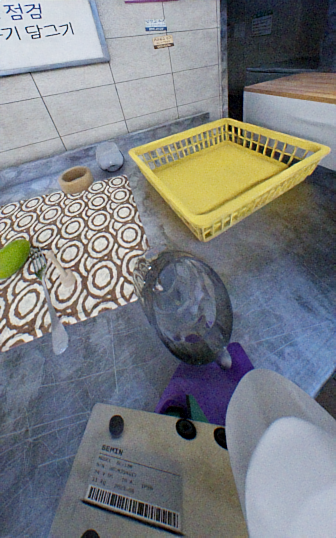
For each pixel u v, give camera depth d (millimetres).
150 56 696
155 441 71
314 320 240
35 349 248
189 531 52
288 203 411
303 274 287
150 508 55
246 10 2798
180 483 60
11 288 318
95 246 370
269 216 387
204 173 537
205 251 338
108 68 648
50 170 639
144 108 756
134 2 609
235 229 370
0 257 329
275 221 375
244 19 2874
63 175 560
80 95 639
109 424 75
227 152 624
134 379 215
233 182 488
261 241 342
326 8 2025
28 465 176
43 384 220
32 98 584
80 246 374
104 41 600
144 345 239
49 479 169
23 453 182
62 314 276
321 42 2162
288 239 339
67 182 519
